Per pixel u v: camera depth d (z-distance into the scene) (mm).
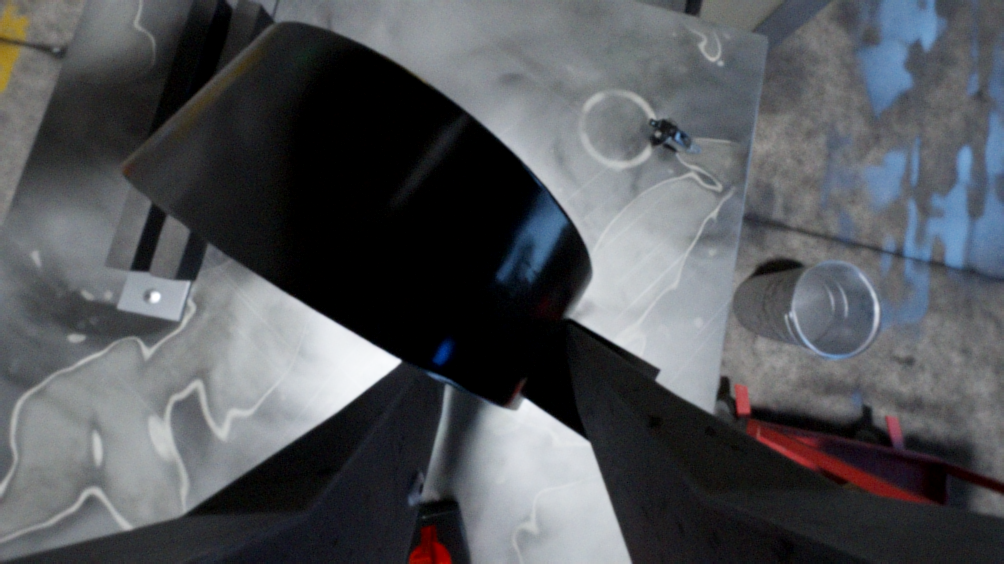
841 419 1188
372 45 256
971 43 1367
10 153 1041
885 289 1244
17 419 216
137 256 216
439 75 258
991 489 867
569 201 258
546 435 242
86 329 224
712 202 268
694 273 261
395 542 62
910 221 1276
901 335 1234
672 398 57
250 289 234
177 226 217
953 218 1293
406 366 76
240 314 232
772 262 1217
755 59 281
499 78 262
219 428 225
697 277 261
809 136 1272
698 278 261
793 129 1268
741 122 276
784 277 1018
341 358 235
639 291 257
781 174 1249
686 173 268
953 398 1230
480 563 231
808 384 1189
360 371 235
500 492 236
